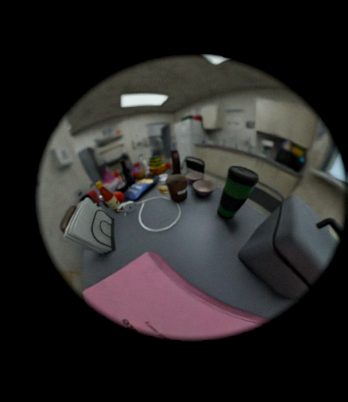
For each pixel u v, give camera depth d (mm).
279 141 657
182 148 2070
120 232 193
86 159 924
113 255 124
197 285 98
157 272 80
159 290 54
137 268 79
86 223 88
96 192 280
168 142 3214
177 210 280
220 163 1603
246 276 95
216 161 1655
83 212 89
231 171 147
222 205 216
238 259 139
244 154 1080
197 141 1810
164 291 54
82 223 74
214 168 1814
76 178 365
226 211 215
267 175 928
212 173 2028
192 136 1623
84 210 95
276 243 56
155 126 3995
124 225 217
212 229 219
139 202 304
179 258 154
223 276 110
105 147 1417
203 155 1845
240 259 136
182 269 132
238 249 161
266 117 444
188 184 416
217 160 1619
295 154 409
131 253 147
